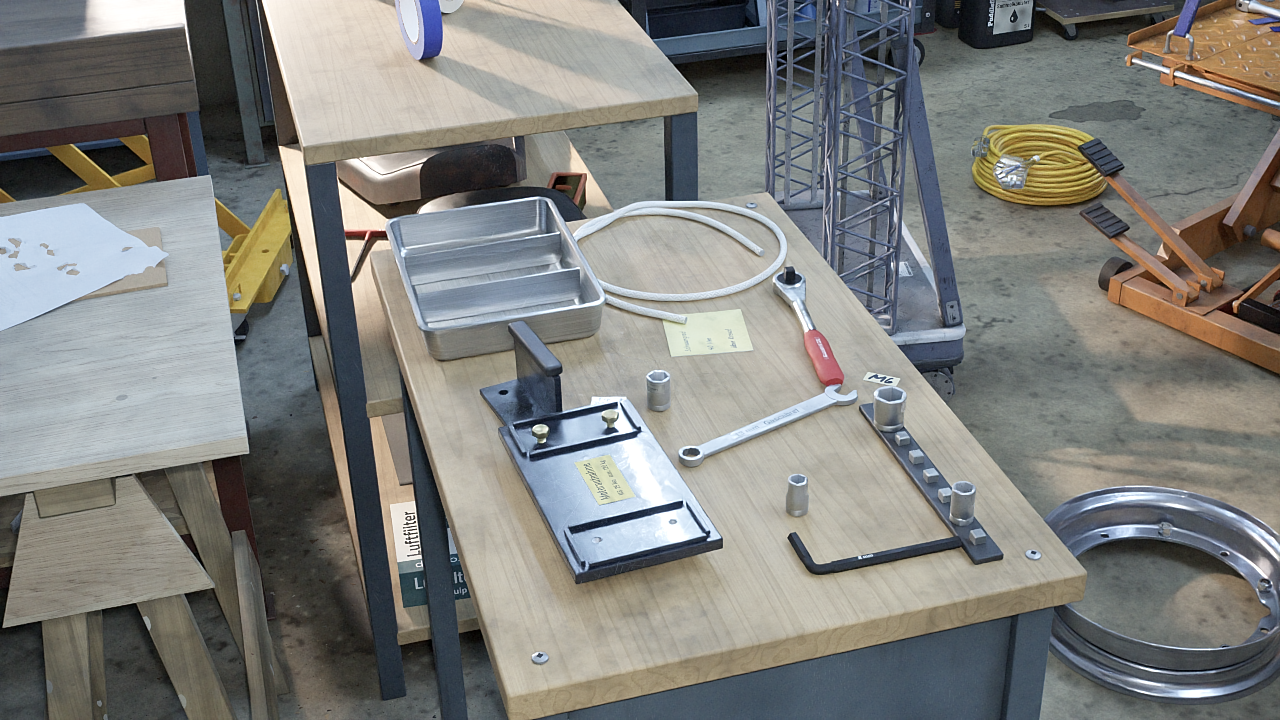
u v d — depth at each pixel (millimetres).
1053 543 1235
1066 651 2352
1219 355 3068
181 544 1645
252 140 3922
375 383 2116
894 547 1237
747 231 1704
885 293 2826
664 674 1139
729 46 4123
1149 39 2972
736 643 1148
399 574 2284
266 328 3267
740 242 1682
